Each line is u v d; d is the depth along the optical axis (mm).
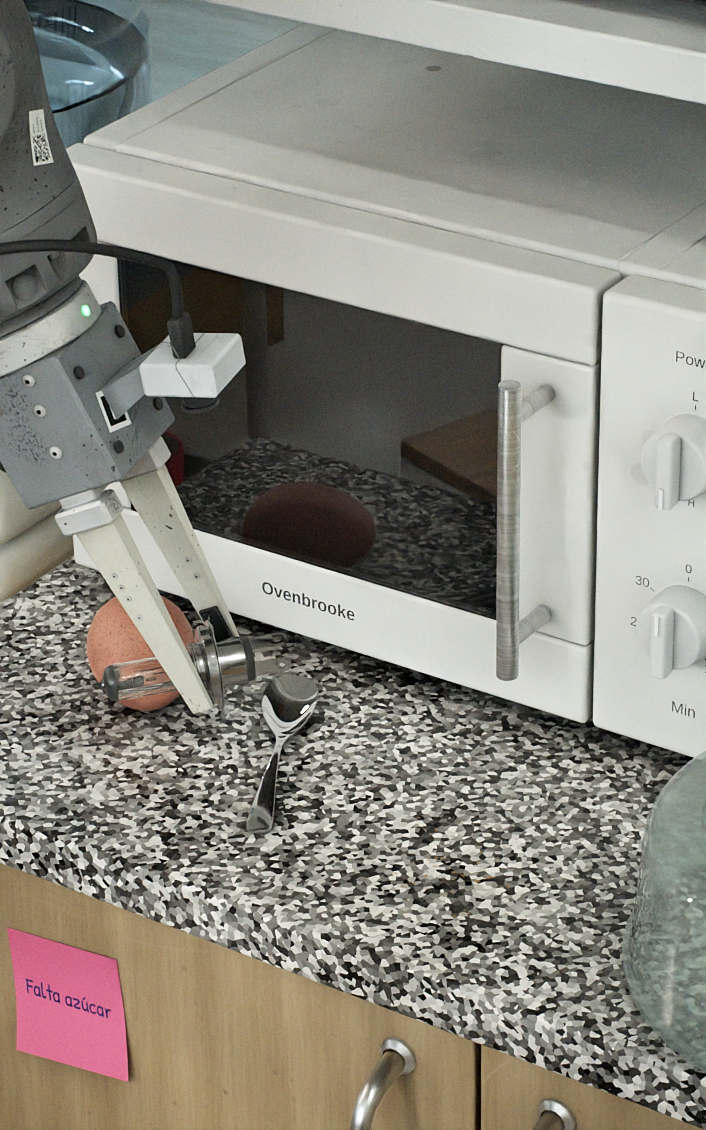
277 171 1750
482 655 1752
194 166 1763
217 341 1447
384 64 1892
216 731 1761
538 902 1614
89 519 1466
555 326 1633
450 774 1720
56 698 1795
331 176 1742
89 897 1738
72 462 1458
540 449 1671
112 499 1467
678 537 1645
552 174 1740
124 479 1518
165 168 1761
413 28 1607
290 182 1736
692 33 1546
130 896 1658
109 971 1753
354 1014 1661
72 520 1470
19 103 1399
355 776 1719
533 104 1831
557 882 1630
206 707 1509
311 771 1724
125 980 1750
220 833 1673
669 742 1705
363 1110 1632
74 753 1744
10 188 1405
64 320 1443
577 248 1652
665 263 1633
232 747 1747
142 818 1687
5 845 1696
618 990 1549
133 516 1856
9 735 1761
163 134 1800
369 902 1617
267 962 1621
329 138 1791
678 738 1700
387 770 1724
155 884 1643
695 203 1701
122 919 1730
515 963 1570
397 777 1718
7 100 1363
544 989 1551
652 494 1643
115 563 1481
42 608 1884
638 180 1730
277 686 1784
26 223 1411
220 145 1784
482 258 1647
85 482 1461
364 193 1721
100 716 1777
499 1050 1556
